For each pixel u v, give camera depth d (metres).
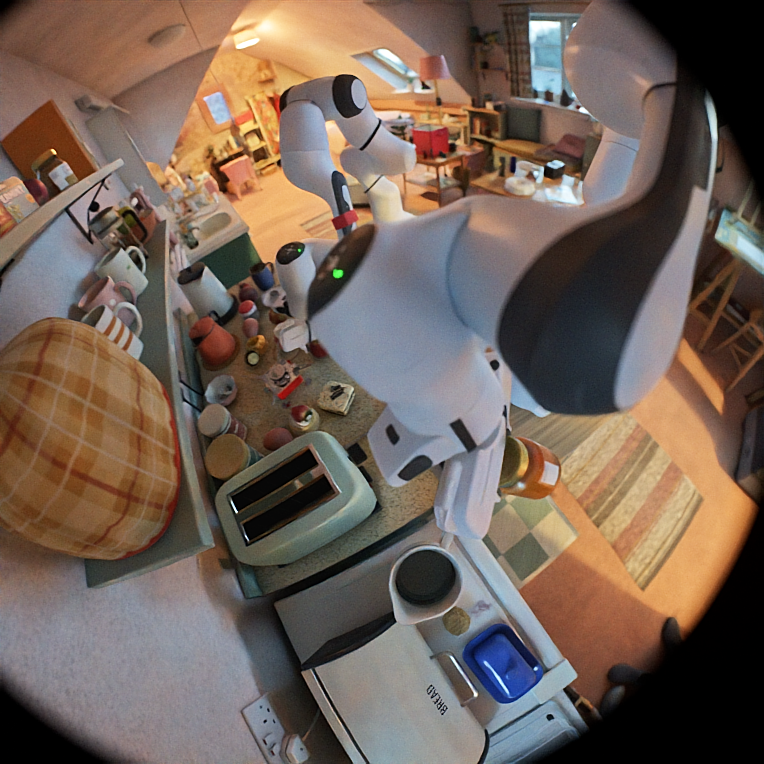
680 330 0.066
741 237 0.578
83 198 0.706
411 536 0.527
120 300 0.478
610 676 0.409
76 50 0.619
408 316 0.150
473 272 0.138
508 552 1.005
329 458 0.485
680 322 0.064
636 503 0.849
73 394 0.192
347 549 0.538
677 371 1.072
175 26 0.936
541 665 0.274
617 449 1.044
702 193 0.053
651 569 0.627
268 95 4.167
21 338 0.194
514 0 1.309
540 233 0.100
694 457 0.782
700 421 0.850
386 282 0.143
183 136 4.305
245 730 0.203
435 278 0.162
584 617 0.669
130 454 0.220
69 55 0.618
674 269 0.059
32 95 0.477
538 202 0.119
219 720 0.195
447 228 0.154
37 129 0.357
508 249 0.114
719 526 0.502
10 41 0.286
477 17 1.781
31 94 0.471
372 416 0.714
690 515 0.645
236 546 0.426
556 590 0.809
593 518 0.921
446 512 0.209
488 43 1.832
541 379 0.099
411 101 3.614
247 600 0.476
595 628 0.610
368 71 3.146
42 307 0.389
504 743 0.194
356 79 0.465
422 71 2.104
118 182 1.140
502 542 1.043
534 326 0.095
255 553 0.412
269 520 0.495
